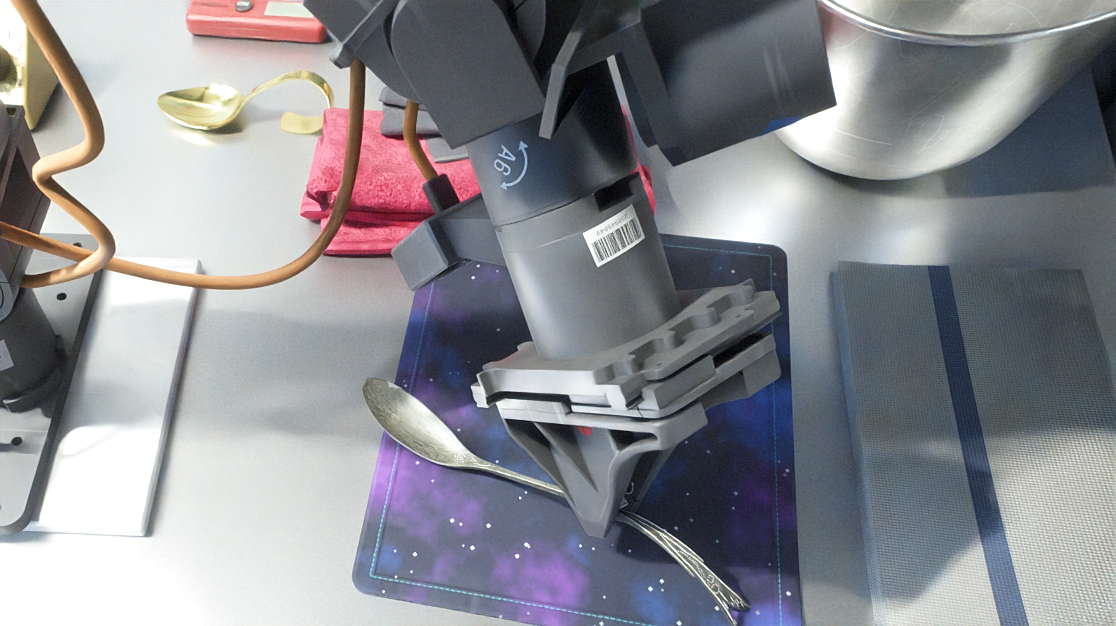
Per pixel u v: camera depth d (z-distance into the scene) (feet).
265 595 1.519
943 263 1.802
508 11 0.936
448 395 1.698
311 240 1.931
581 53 0.984
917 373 1.635
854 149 1.795
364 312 1.823
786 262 1.817
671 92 1.013
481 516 1.564
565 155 1.088
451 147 1.043
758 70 0.976
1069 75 1.684
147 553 1.571
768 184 1.939
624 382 1.082
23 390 1.646
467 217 1.326
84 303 1.786
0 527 1.545
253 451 1.667
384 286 1.855
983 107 1.673
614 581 1.491
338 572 1.533
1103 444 1.545
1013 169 1.913
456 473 1.611
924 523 1.486
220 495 1.623
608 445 1.287
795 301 1.776
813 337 1.730
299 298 1.851
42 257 1.855
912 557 1.458
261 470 1.645
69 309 1.780
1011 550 1.458
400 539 1.550
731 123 1.025
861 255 1.825
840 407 1.648
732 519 1.537
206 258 1.920
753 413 1.642
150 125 2.145
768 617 1.447
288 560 1.550
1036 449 1.546
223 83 2.209
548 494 1.579
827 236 1.856
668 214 1.912
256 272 1.893
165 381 1.720
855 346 1.673
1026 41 1.545
